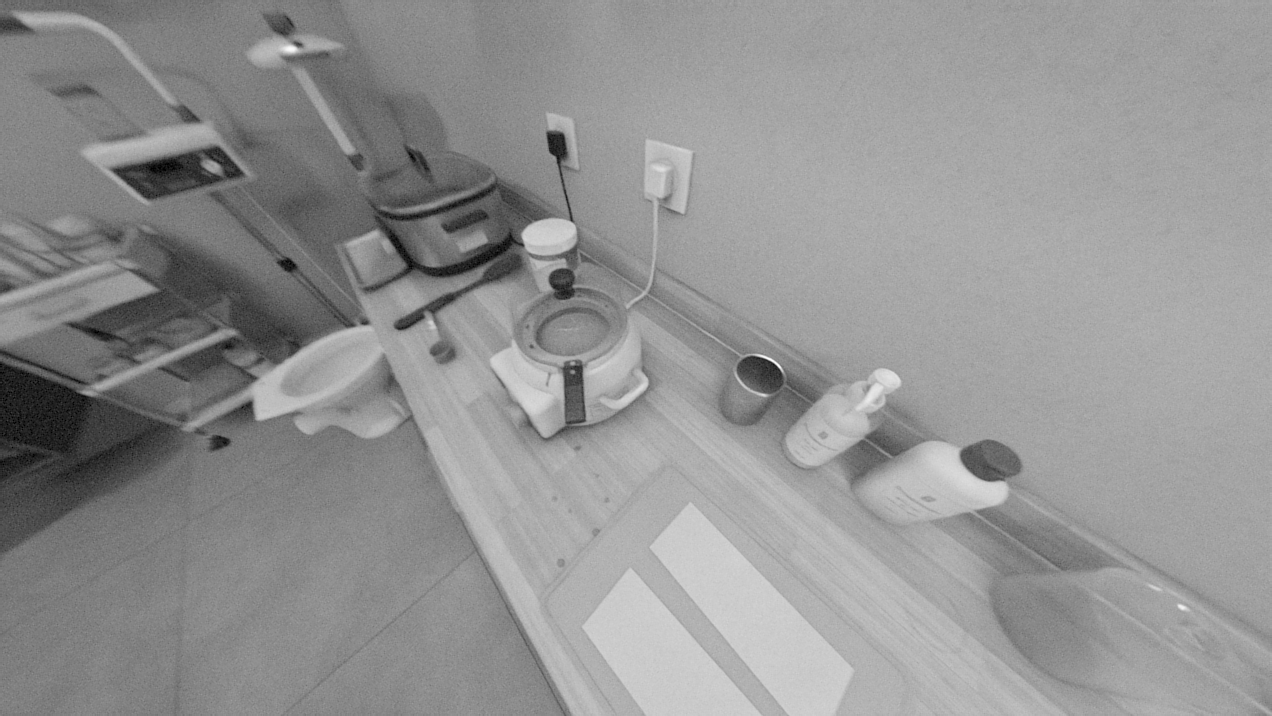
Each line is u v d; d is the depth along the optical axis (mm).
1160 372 192
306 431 1151
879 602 282
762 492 353
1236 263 153
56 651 864
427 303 592
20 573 998
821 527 326
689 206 426
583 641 269
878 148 244
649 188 421
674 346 504
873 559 305
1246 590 209
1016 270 221
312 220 1394
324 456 1282
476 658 865
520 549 321
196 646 877
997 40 174
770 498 348
